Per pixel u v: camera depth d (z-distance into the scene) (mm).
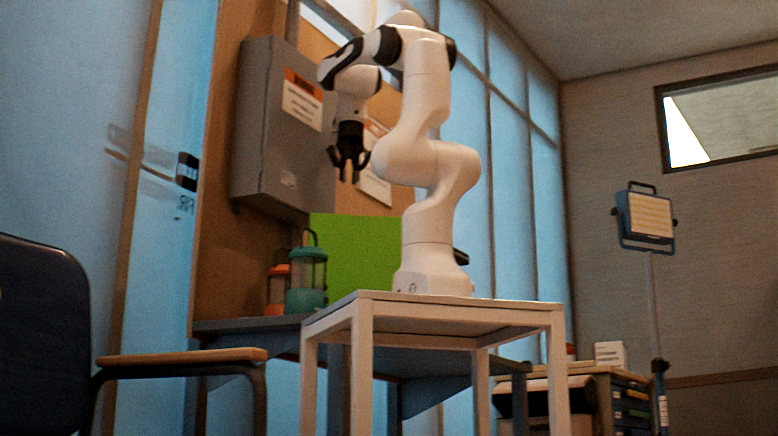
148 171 2263
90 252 2013
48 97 1996
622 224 3213
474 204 4216
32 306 1582
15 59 1925
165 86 2397
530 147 5116
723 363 4789
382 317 1702
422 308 1725
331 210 2659
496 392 3461
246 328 2103
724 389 4725
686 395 4783
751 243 5015
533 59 5491
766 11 5155
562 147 5686
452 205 2015
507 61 5061
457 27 4471
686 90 5615
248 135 2459
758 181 5151
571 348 4165
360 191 3077
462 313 1758
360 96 2639
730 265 5006
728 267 5005
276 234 2571
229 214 2391
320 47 3030
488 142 4535
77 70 2102
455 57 2291
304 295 2135
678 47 5512
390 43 2207
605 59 5615
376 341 2003
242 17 2642
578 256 5350
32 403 1495
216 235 2319
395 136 2028
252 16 2692
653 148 5469
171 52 2449
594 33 5304
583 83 5824
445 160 2042
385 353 2491
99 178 2095
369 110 3260
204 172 2333
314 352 1925
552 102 5691
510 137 4855
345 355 2004
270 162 2423
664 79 5633
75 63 2100
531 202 4950
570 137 5697
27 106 1931
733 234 5074
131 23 2318
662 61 5676
